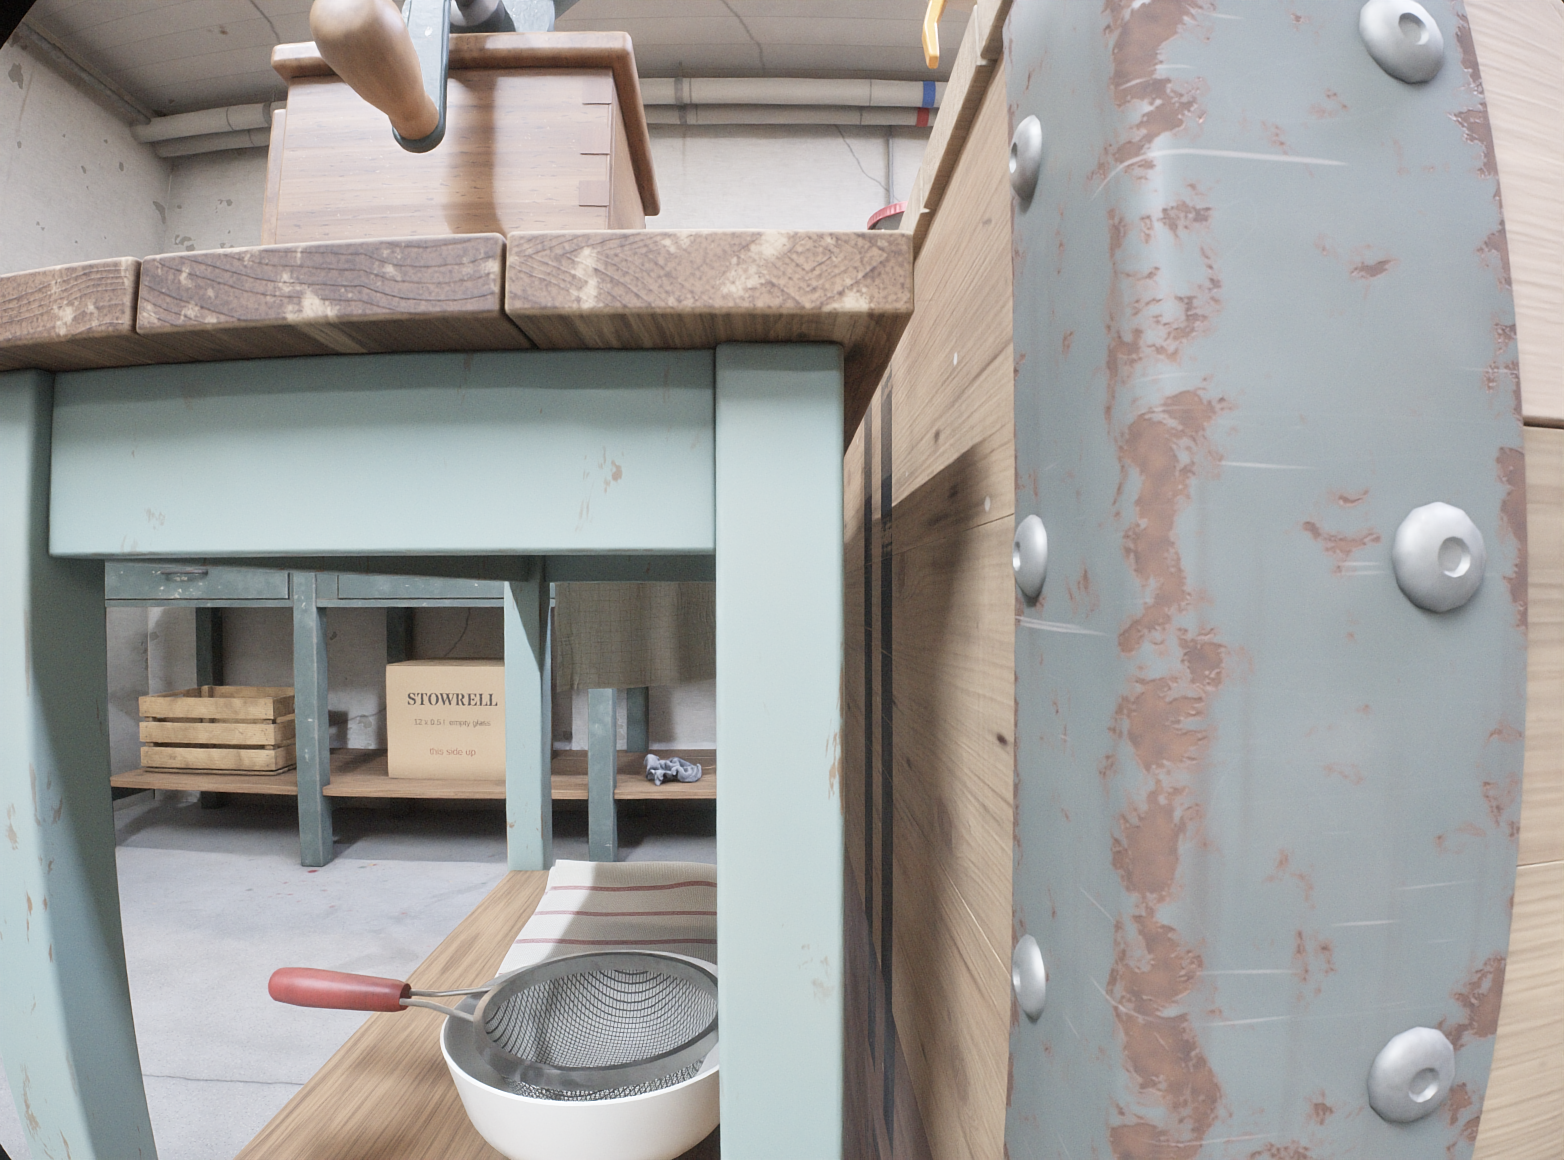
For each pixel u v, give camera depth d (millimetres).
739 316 220
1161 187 138
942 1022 320
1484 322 138
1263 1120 138
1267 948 137
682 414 247
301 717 1975
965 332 281
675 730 2593
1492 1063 143
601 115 277
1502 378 138
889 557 476
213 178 2549
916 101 2402
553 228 276
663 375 247
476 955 625
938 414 330
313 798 1976
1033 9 186
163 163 2424
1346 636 138
